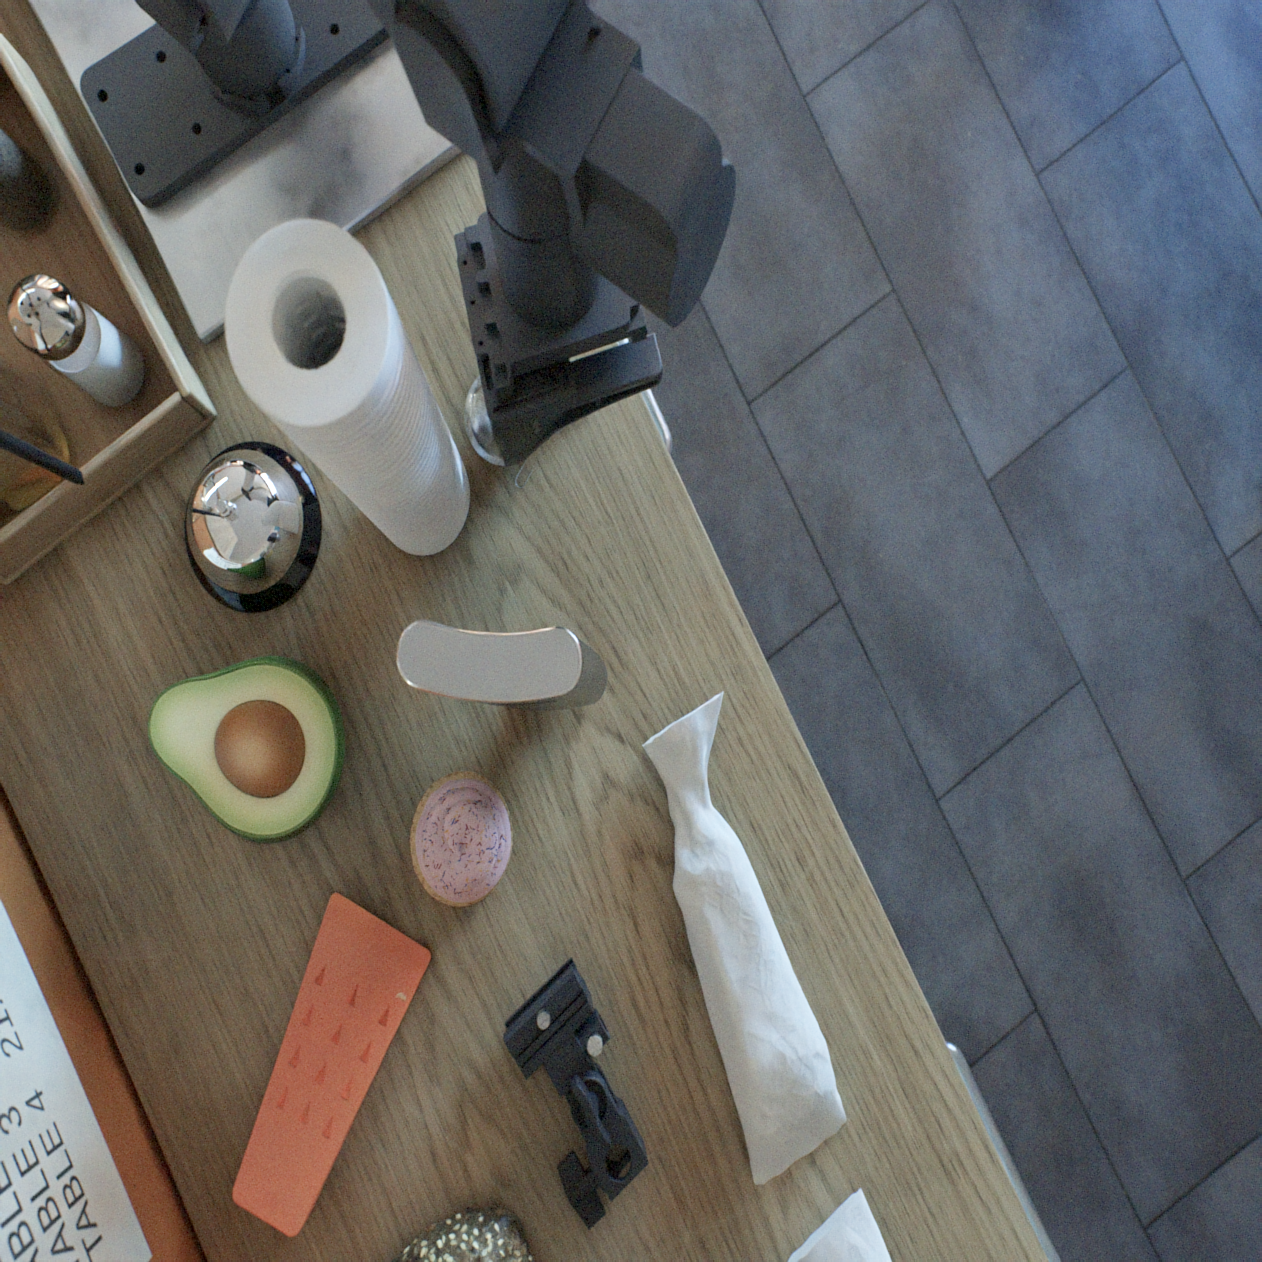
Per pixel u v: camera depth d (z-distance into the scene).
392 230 0.603
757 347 1.543
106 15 0.590
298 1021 0.553
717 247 0.415
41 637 0.574
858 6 1.592
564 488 0.598
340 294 0.348
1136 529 1.560
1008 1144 1.481
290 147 0.591
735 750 0.594
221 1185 0.559
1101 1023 1.502
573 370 0.502
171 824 0.571
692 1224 0.573
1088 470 1.562
